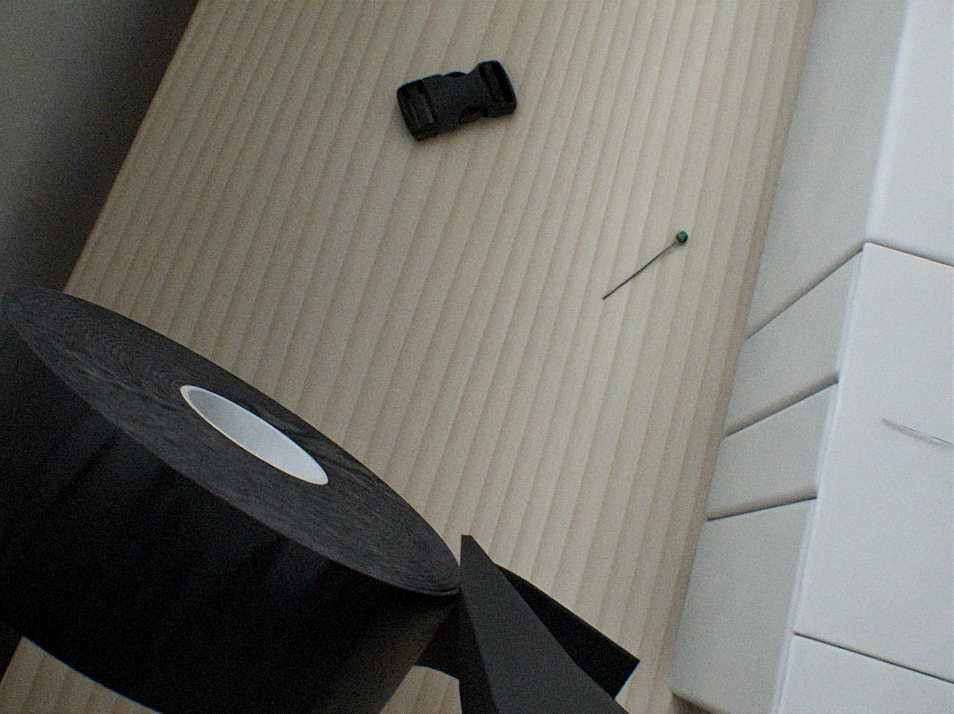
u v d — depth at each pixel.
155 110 0.287
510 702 0.080
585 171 0.287
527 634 0.093
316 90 0.291
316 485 0.127
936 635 0.165
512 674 0.084
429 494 0.255
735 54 0.302
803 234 0.234
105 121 0.331
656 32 0.303
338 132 0.287
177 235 0.275
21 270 0.306
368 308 0.271
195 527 0.092
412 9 0.302
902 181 0.191
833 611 0.165
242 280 0.272
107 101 0.328
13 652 0.117
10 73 0.269
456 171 0.285
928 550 0.169
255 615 0.095
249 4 0.299
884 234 0.188
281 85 0.291
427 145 0.287
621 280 0.277
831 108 0.244
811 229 0.229
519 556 0.252
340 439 0.259
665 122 0.293
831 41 0.266
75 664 0.091
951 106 0.197
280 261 0.274
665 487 0.259
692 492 0.259
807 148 0.256
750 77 0.299
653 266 0.278
